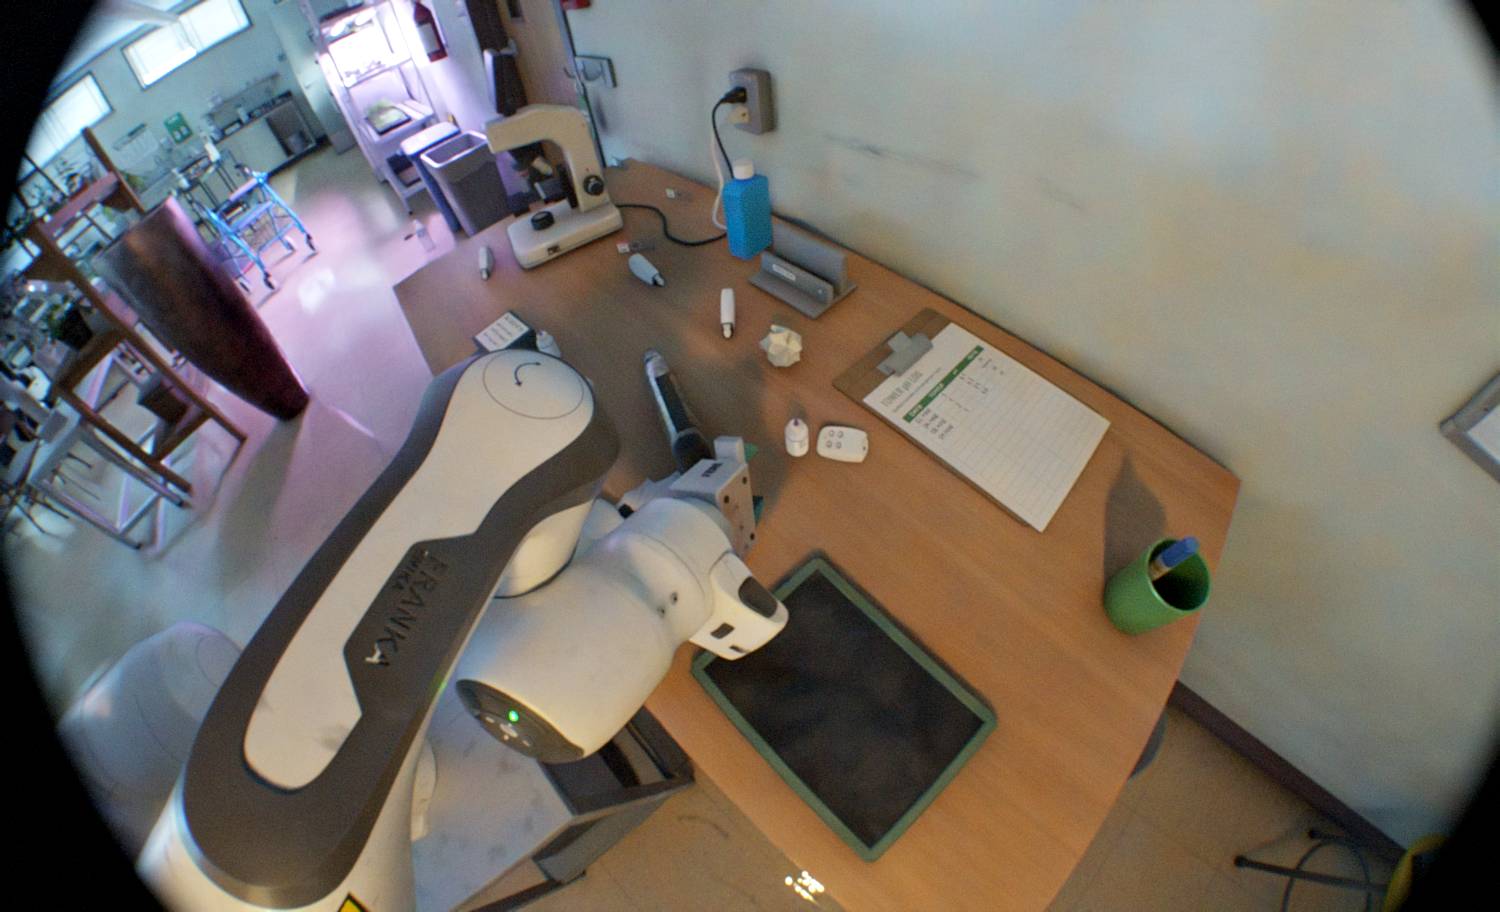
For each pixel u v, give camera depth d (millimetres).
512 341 708
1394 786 462
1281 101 304
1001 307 748
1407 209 254
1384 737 469
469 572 148
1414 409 322
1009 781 358
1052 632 442
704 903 768
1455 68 157
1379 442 372
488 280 890
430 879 351
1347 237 318
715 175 1079
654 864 821
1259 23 277
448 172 1991
